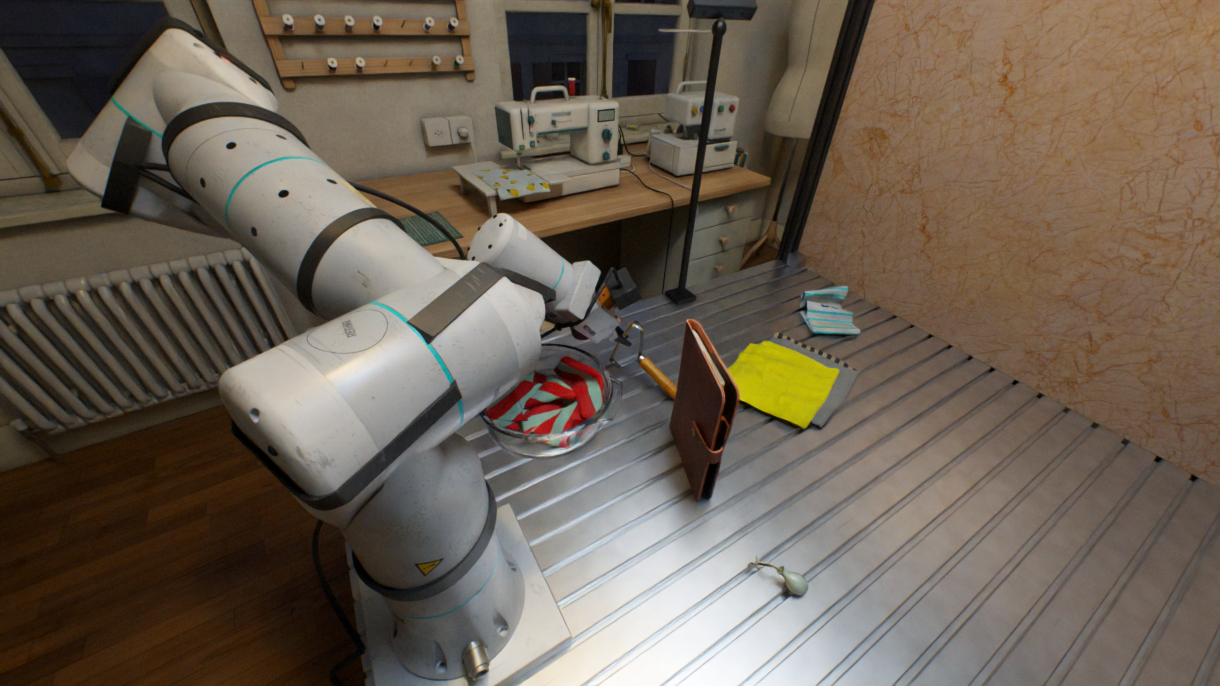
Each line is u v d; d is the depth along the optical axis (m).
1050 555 0.660
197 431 1.647
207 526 1.365
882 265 1.151
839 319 1.120
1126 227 0.770
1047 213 0.851
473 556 0.421
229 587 1.231
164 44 0.419
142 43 0.425
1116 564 0.653
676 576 0.626
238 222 0.369
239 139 0.378
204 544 1.321
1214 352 0.728
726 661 0.537
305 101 1.433
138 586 1.224
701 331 0.673
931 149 0.982
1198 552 0.686
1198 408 0.761
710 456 0.623
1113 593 0.632
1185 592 0.625
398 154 1.657
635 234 2.149
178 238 1.435
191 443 1.604
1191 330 0.742
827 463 0.776
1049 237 0.859
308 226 0.354
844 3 1.900
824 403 0.868
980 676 0.546
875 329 1.106
